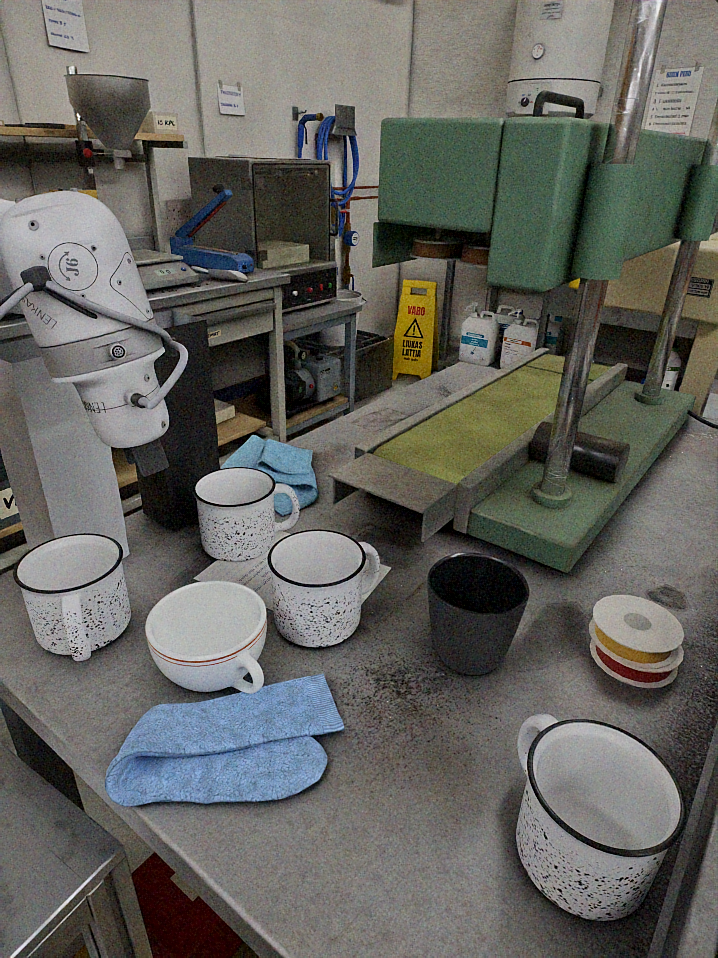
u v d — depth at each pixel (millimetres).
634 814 411
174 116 2271
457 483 725
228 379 3262
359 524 769
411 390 1208
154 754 437
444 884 393
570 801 437
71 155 2229
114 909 559
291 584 538
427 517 673
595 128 566
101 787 459
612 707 524
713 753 486
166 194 2647
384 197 649
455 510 726
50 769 718
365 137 3538
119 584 566
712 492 869
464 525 726
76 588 523
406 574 681
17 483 611
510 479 780
